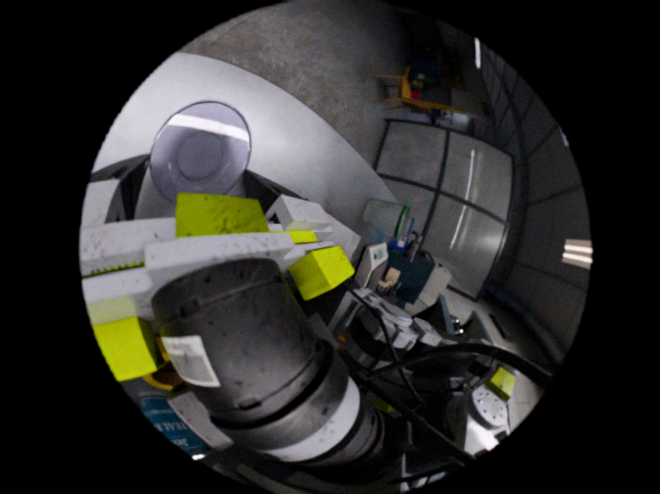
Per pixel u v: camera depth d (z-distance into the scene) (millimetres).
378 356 127
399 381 346
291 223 77
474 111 1159
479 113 1097
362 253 465
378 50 629
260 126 92
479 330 412
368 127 1529
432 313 661
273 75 429
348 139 1374
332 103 939
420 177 1661
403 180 1781
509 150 1572
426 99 1756
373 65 842
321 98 828
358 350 143
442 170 1449
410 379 352
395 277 652
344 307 176
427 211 1675
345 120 1183
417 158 1632
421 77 1269
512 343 441
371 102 1294
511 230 1907
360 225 363
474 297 1324
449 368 118
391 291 792
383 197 422
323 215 108
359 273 469
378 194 380
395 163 1826
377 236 530
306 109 114
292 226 81
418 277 914
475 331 441
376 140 1827
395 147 1779
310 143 147
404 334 126
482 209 1201
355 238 324
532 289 785
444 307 543
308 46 321
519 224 1547
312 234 99
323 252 73
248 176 97
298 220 79
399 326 141
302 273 71
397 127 1685
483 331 368
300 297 199
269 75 412
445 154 1370
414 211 1776
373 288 587
